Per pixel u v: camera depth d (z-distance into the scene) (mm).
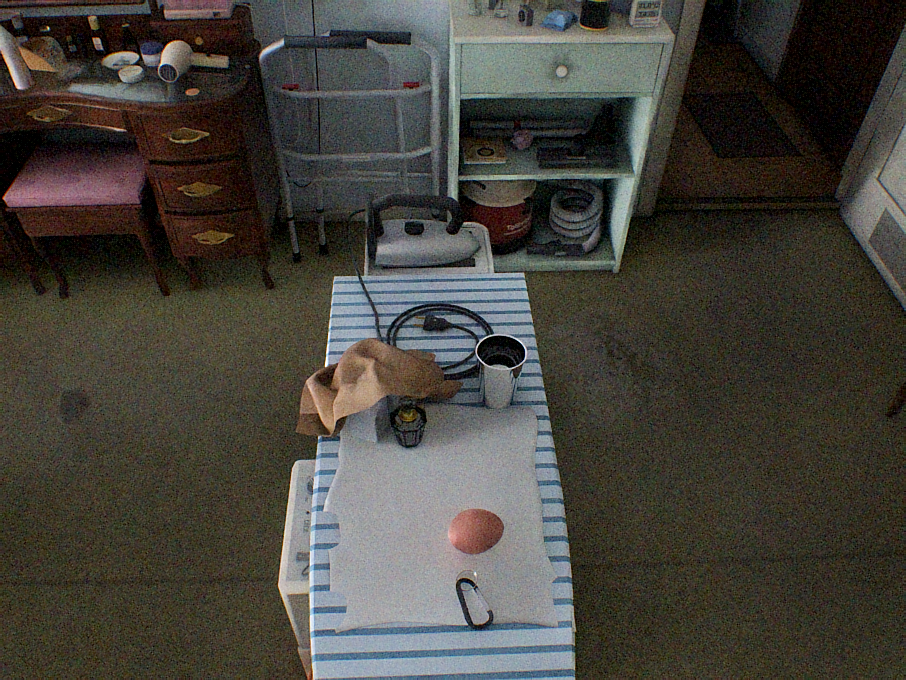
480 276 1385
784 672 1727
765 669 1732
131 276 2704
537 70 2158
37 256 2782
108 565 1904
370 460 1091
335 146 2714
